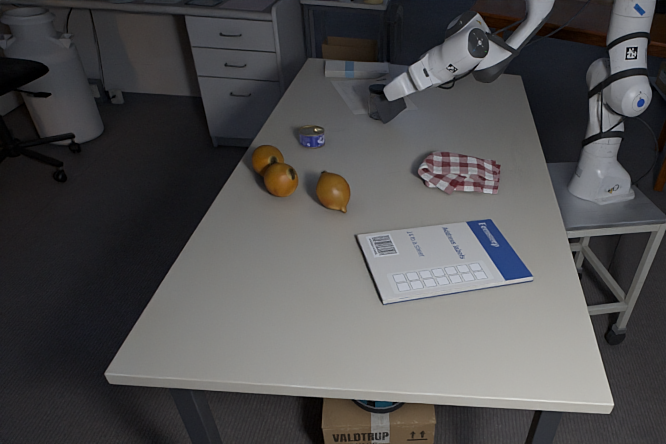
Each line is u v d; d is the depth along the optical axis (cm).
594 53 500.2
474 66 132.4
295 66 290.3
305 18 281.5
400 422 140.8
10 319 189.3
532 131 161.3
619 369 195.7
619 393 187.0
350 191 126.3
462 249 110.2
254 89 273.8
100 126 296.9
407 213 121.1
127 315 195.7
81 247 223.1
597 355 92.4
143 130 308.0
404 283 100.6
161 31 309.1
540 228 121.0
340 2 275.2
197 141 302.5
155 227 237.7
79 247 223.0
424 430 143.5
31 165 269.8
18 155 260.6
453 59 129.8
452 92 180.4
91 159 278.7
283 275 101.5
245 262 103.5
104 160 278.9
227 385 82.2
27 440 154.3
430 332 93.2
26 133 295.4
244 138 296.6
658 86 407.1
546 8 131.4
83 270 212.3
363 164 136.9
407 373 85.9
